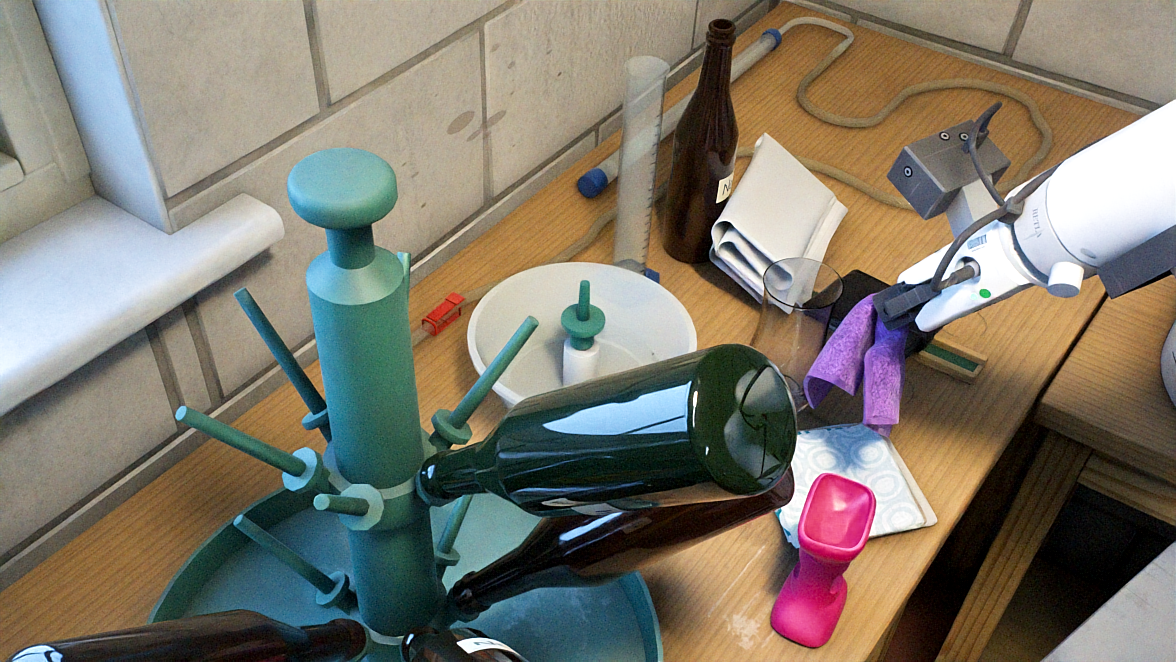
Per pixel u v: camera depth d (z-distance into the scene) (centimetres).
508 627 92.7
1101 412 113.0
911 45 161.8
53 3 84.5
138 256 92.7
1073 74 154.7
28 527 96.9
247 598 93.9
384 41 105.7
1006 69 159.4
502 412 110.3
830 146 144.1
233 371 108.7
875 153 143.2
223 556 95.9
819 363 95.3
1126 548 195.2
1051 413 114.2
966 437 110.1
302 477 69.2
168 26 86.0
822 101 151.3
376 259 60.4
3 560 96.9
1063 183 71.7
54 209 95.5
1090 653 91.3
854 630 94.5
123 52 84.1
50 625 92.4
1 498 93.2
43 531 99.0
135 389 99.5
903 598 97.0
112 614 93.2
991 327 121.2
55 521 99.6
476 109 122.1
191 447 108.8
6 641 91.3
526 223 131.2
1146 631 92.9
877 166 141.3
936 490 105.3
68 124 92.6
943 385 114.9
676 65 156.9
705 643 93.0
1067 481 120.4
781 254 115.6
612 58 141.1
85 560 96.8
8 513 94.5
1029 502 125.0
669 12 147.8
